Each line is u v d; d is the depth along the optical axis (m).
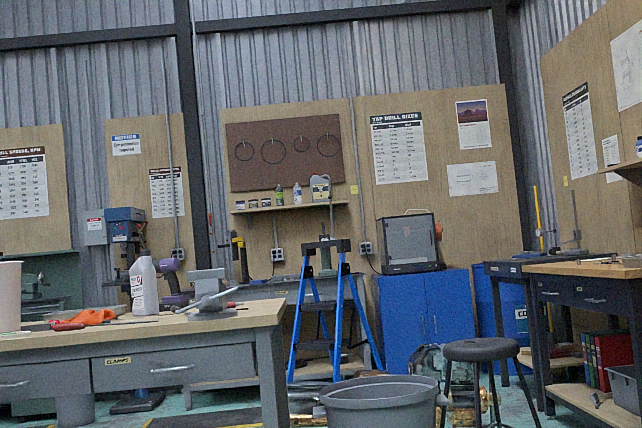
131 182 6.076
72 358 2.286
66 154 6.168
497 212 6.112
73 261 5.950
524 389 3.031
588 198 4.762
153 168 6.086
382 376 2.642
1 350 2.250
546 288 3.878
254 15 6.273
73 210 6.160
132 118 6.111
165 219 6.060
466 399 3.538
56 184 6.064
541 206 6.208
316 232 6.075
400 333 5.413
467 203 6.113
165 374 2.296
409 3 6.232
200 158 6.103
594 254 4.323
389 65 6.265
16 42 6.152
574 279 3.432
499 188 6.125
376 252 6.073
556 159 5.288
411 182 6.116
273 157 6.087
